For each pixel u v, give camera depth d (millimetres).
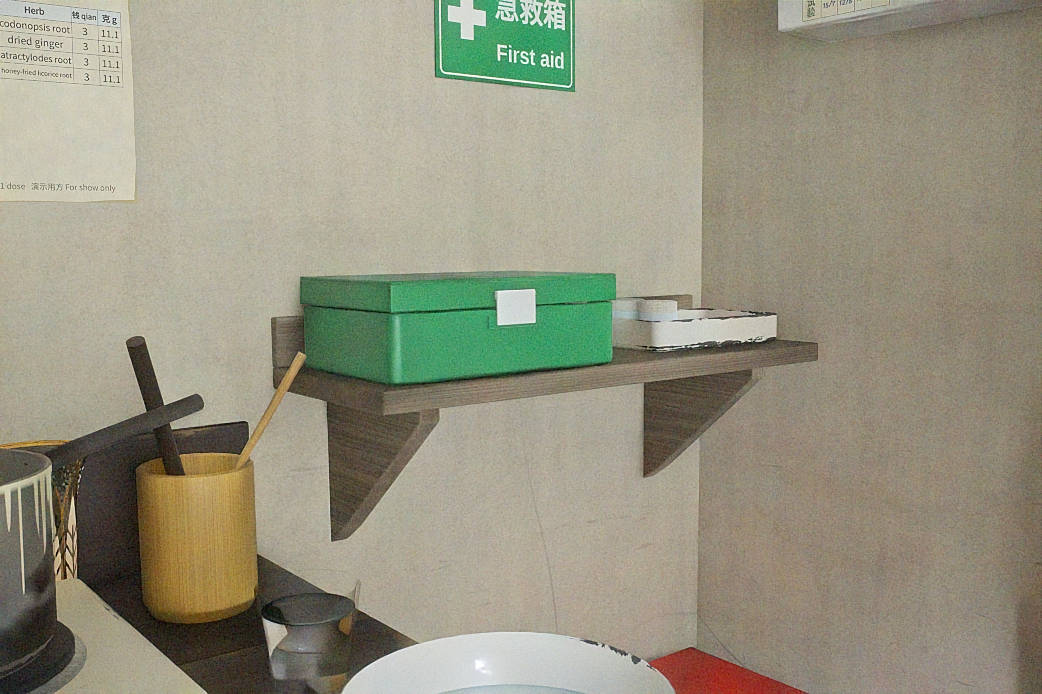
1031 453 1068
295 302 1040
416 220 1121
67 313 905
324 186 1050
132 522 944
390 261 1105
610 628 1355
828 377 1259
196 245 972
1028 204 1052
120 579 935
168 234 955
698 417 1283
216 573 824
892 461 1198
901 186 1163
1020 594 1087
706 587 1442
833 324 1248
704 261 1403
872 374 1211
